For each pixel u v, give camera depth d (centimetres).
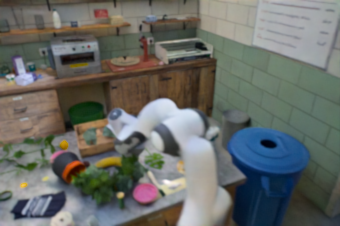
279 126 263.3
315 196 238.6
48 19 293.5
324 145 219.6
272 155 185.0
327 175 222.4
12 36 286.0
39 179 142.1
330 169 218.7
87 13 307.8
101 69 290.9
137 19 335.7
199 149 80.0
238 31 293.1
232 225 220.2
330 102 206.8
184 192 133.8
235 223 222.0
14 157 154.8
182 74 327.6
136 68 304.2
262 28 256.2
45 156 160.0
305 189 247.9
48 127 284.1
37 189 135.5
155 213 124.7
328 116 210.7
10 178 142.8
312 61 212.5
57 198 128.0
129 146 109.6
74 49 267.8
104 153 162.7
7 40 285.6
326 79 206.1
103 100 361.1
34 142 173.2
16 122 267.6
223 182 140.2
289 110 247.0
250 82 291.2
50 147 162.3
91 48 276.3
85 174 129.5
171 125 82.5
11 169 149.3
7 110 258.8
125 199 129.6
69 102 342.1
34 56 303.7
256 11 259.3
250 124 305.7
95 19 314.5
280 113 258.4
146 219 127.0
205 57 339.2
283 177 177.5
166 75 318.7
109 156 160.0
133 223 121.8
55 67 274.7
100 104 338.7
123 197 121.6
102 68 307.8
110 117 117.0
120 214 121.5
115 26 306.1
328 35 195.8
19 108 262.8
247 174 186.9
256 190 188.0
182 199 129.6
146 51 321.9
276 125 266.9
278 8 233.6
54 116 281.6
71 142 173.2
